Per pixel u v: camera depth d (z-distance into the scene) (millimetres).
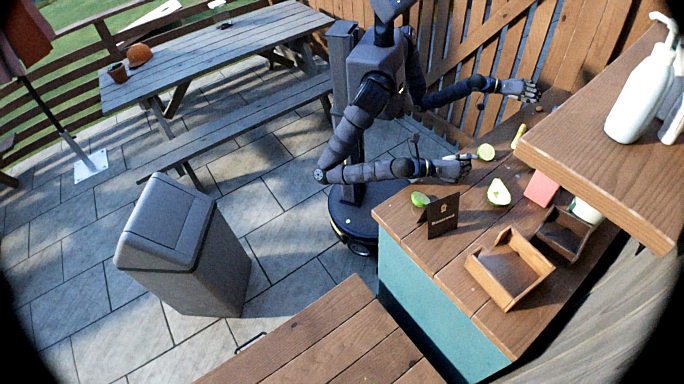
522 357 895
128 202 2302
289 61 2795
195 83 3449
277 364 1043
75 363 1480
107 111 1872
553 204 869
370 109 1005
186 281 1296
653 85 340
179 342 1576
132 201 2307
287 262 1869
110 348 1552
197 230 1292
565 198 952
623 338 328
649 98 351
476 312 750
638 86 358
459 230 915
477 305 761
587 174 382
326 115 2742
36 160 2778
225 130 2107
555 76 1450
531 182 926
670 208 330
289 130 2730
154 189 1245
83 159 2539
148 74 2144
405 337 1074
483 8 1605
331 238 1958
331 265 1832
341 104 1323
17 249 2041
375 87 999
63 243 2068
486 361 797
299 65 2827
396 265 1034
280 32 2410
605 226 866
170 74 2105
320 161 1140
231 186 2332
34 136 3081
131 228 1105
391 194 1833
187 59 2239
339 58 1168
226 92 3255
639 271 495
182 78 2051
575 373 388
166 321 1659
